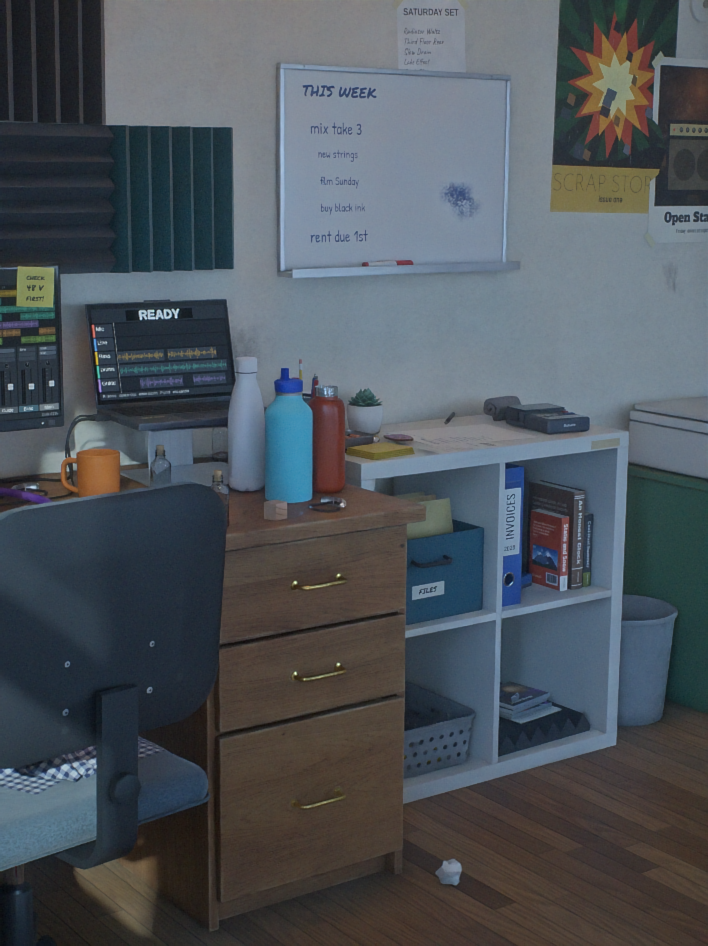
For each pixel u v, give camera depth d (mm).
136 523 2150
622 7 4024
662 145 4183
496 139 3840
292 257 3554
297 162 3522
